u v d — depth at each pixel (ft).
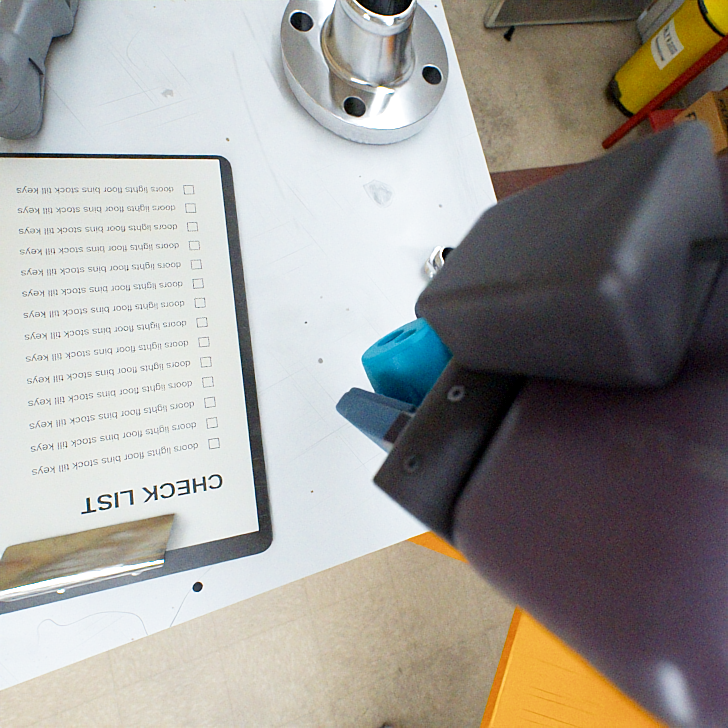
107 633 0.683
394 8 0.841
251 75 0.877
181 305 0.766
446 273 0.188
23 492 0.668
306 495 0.791
